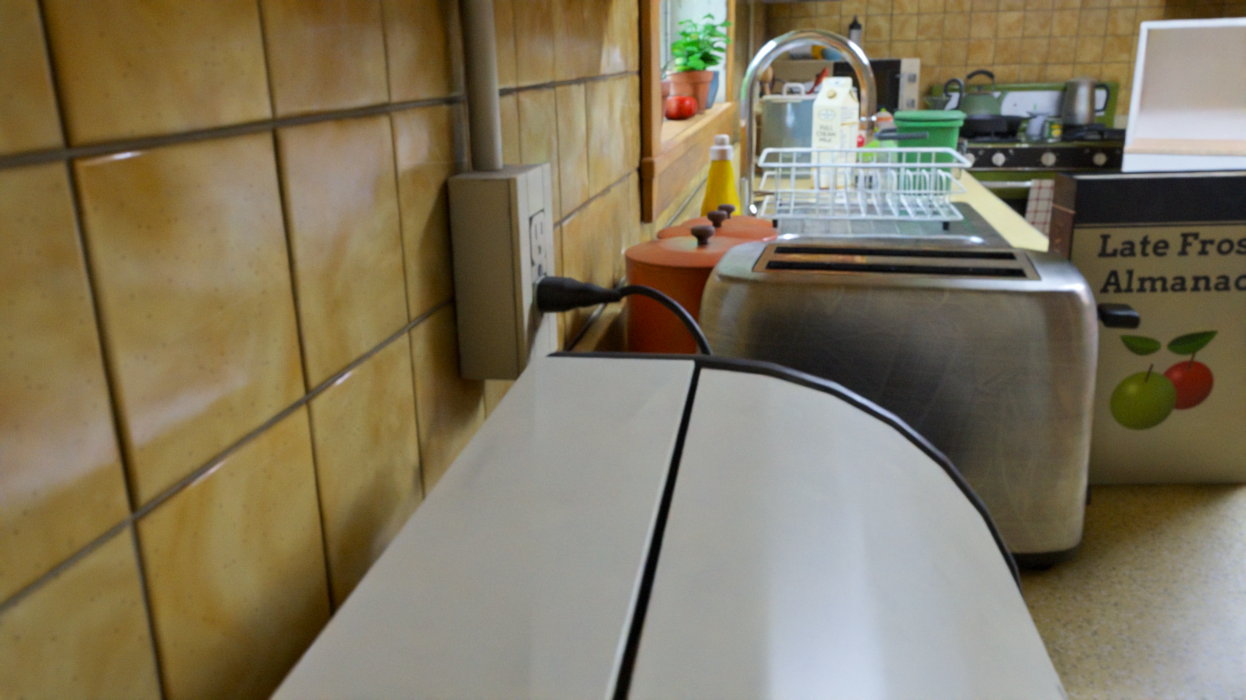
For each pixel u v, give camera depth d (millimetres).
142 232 305
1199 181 719
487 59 561
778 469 392
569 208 850
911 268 685
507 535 326
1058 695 362
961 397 631
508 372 581
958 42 4373
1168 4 4193
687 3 2327
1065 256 740
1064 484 640
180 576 330
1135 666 561
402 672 255
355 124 444
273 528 386
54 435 272
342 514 444
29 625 267
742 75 2981
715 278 677
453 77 563
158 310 314
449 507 347
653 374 485
